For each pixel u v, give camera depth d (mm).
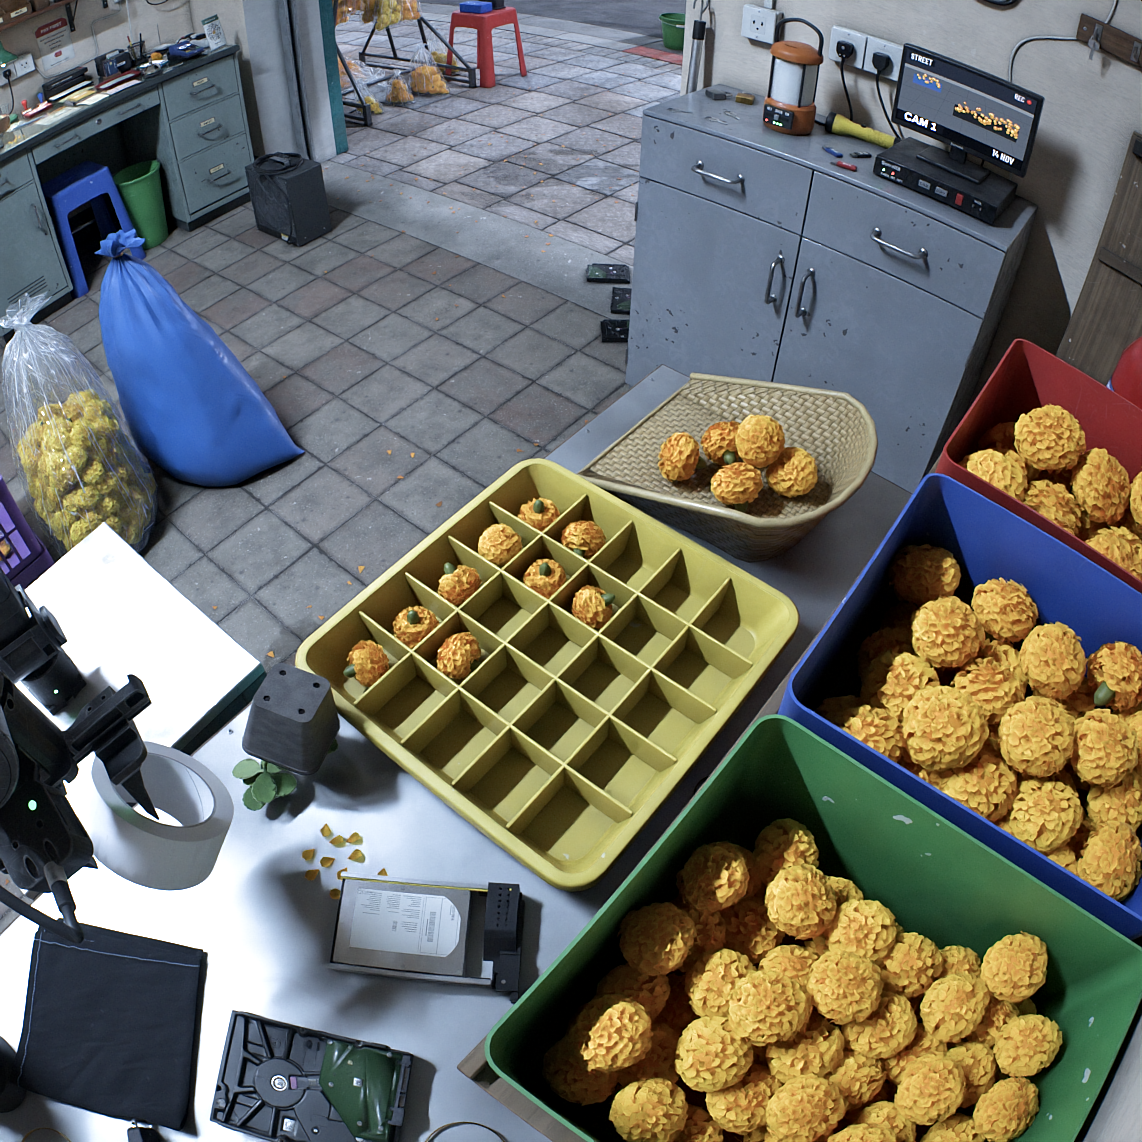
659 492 833
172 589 855
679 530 866
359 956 569
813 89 1455
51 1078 479
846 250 1506
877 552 510
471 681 708
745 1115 355
